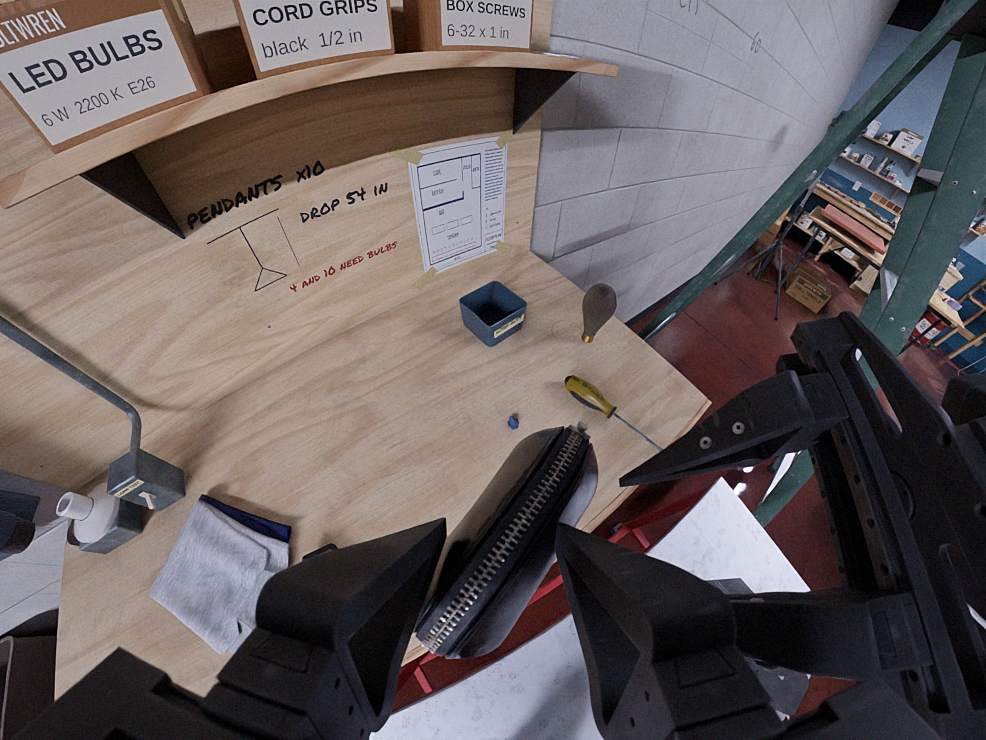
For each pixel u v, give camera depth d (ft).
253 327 1.557
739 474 4.347
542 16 1.206
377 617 0.239
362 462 1.509
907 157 5.588
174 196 0.867
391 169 1.489
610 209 3.076
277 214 1.259
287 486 1.385
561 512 0.367
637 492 4.244
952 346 6.514
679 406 1.773
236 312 1.423
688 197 3.989
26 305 0.612
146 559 0.997
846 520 0.238
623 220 3.377
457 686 1.190
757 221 2.024
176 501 1.216
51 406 0.842
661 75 2.024
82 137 0.393
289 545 1.181
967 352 6.076
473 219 2.091
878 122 5.758
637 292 5.249
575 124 2.017
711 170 3.845
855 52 4.232
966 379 0.192
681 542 1.684
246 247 1.252
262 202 1.168
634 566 0.218
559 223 2.767
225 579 1.009
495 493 0.402
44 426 0.844
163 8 0.341
